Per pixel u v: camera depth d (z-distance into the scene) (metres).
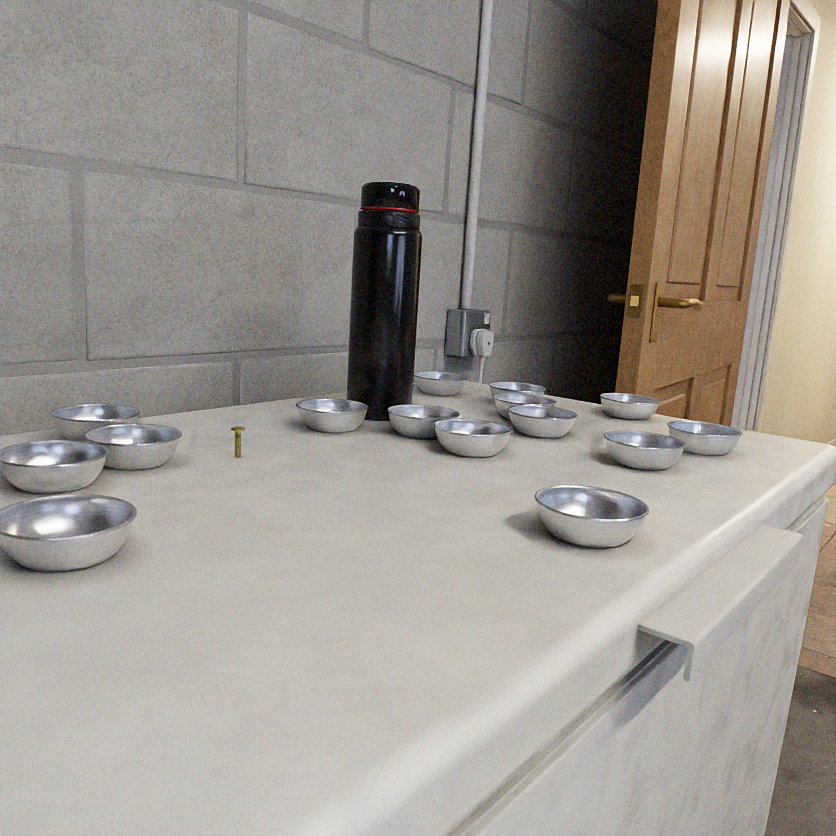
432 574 0.456
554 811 0.402
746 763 0.810
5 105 0.760
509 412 0.873
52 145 0.803
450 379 1.145
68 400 0.867
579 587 0.450
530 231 1.576
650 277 1.332
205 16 0.915
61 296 0.840
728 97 1.594
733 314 1.952
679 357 1.579
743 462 0.796
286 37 1.012
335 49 1.082
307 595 0.417
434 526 0.541
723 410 2.071
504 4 1.370
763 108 1.914
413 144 1.246
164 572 0.434
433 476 0.669
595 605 0.427
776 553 0.569
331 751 0.285
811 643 2.263
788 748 1.733
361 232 0.857
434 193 1.310
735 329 2.003
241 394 1.062
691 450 0.820
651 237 1.318
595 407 1.075
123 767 0.268
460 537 0.522
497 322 1.537
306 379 1.153
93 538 0.419
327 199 1.124
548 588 0.446
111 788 0.257
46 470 0.541
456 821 0.311
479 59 1.326
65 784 0.257
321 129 1.088
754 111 1.808
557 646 0.380
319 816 0.253
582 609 0.421
